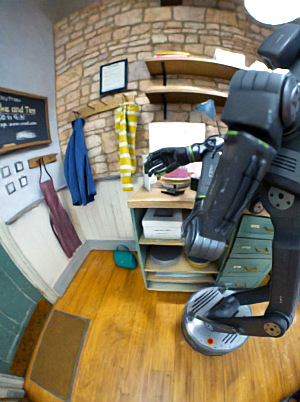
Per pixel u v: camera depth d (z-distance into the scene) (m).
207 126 0.816
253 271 0.919
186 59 0.299
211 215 0.222
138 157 1.037
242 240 0.734
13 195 0.546
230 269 0.914
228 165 0.164
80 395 0.466
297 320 0.854
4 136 0.269
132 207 0.636
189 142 0.815
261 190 0.260
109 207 1.324
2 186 0.424
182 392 0.578
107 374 0.647
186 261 1.051
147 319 1.023
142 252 0.935
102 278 1.345
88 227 1.504
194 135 0.775
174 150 0.341
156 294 1.217
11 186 0.498
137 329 0.951
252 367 0.650
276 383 0.486
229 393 0.530
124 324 0.977
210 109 0.422
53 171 0.915
